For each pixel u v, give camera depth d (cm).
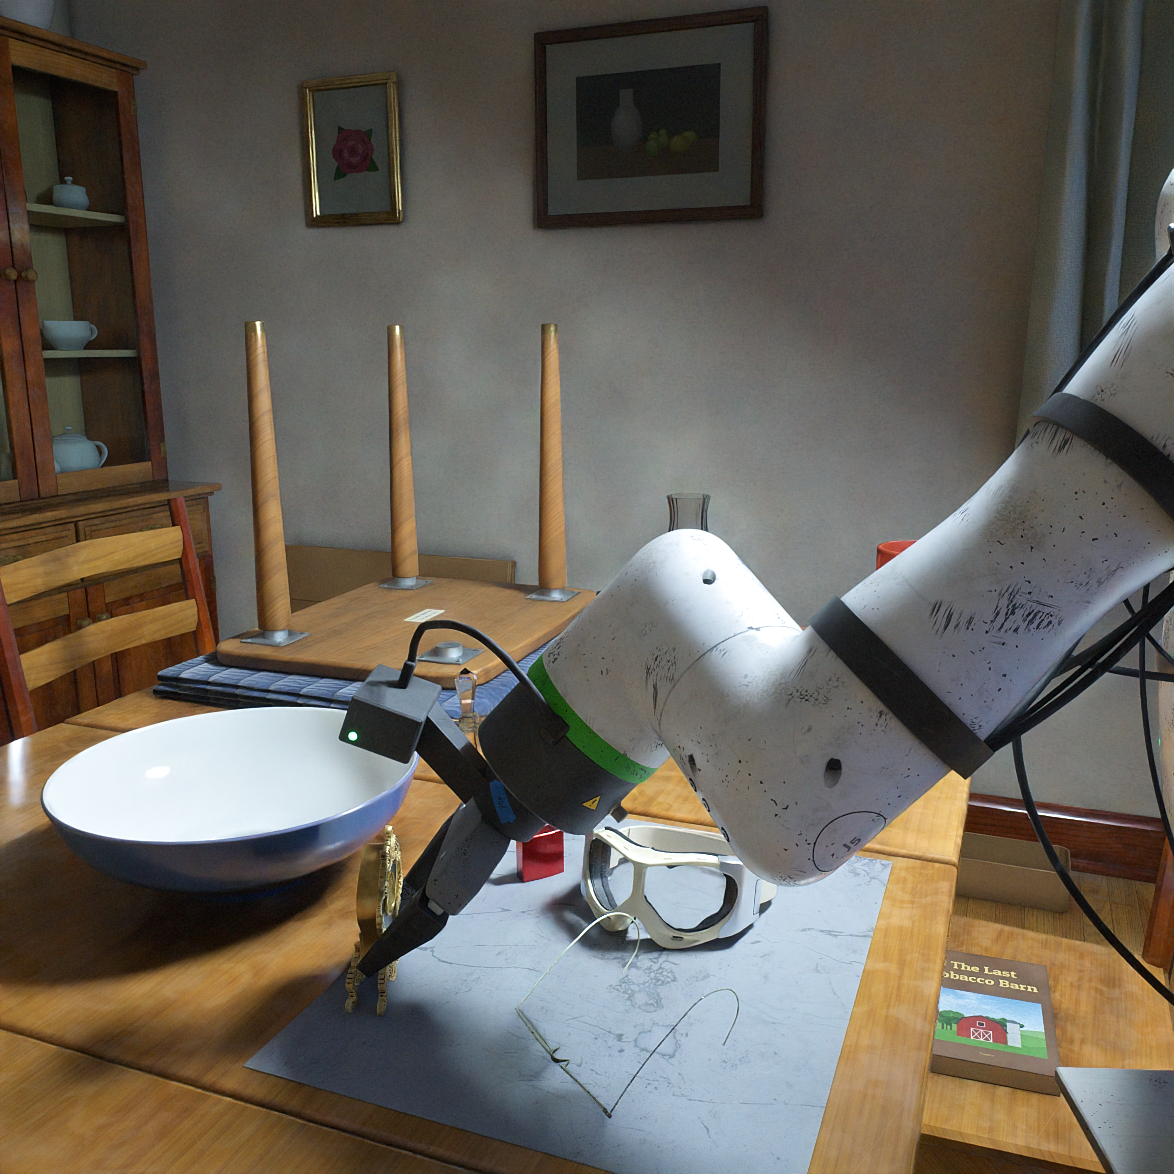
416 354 288.9
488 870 67.2
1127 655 239.5
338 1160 58.4
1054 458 52.6
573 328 271.4
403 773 92.9
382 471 299.9
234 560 324.9
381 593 166.5
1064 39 209.0
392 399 165.1
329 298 295.2
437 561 295.1
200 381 316.4
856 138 238.8
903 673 52.4
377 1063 66.4
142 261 295.1
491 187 272.0
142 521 286.2
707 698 57.9
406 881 77.2
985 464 242.4
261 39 287.2
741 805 54.9
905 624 53.1
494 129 268.7
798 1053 67.2
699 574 63.5
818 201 244.3
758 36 239.0
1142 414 50.4
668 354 263.9
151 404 301.9
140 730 96.8
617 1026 70.0
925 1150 107.2
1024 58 224.1
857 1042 68.4
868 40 234.1
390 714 66.8
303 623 148.7
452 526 295.3
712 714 57.3
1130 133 206.1
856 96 237.1
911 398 245.4
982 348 237.9
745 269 253.2
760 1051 67.4
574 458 278.3
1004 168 229.4
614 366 269.5
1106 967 130.6
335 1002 72.6
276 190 294.6
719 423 262.6
